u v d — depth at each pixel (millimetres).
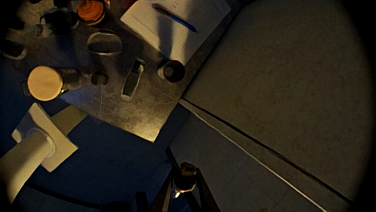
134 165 1357
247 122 146
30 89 94
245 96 168
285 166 87
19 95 567
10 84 485
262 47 177
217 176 754
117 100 268
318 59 89
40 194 753
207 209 73
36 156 185
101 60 223
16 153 129
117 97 266
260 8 228
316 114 79
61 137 277
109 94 255
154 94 302
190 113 1435
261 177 529
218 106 207
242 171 636
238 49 234
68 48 180
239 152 719
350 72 54
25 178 130
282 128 105
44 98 112
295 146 86
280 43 146
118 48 230
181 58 284
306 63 102
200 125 1182
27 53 131
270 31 173
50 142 254
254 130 133
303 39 111
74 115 448
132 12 202
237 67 211
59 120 338
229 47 268
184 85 327
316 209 242
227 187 654
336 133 57
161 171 1564
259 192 492
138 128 313
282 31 148
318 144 68
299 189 66
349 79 55
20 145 152
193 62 315
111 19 200
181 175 133
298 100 100
